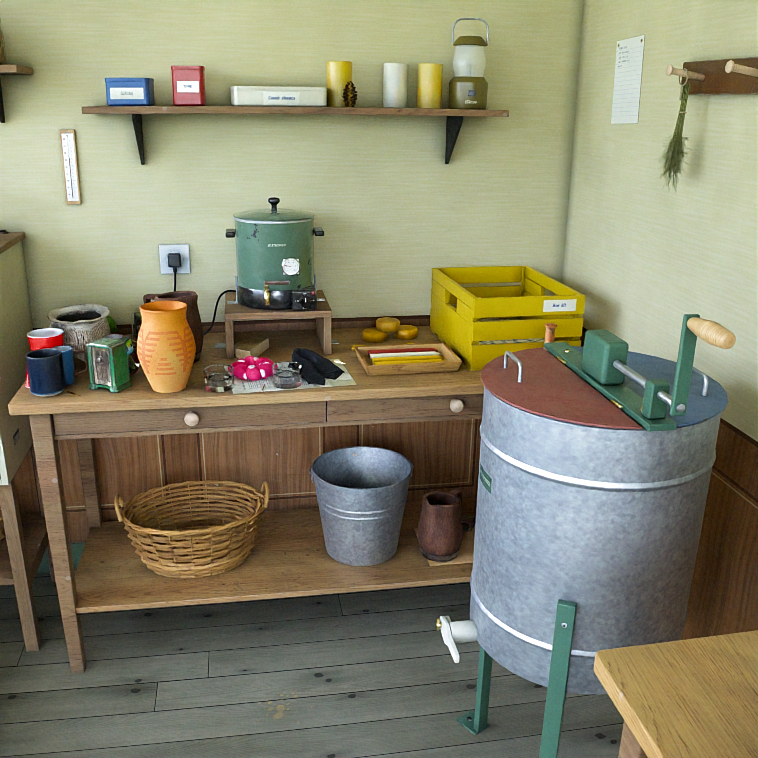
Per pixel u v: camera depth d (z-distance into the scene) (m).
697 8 1.675
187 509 2.333
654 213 1.908
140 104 1.995
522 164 2.351
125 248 2.236
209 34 2.092
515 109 2.295
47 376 1.795
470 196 2.356
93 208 2.186
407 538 2.371
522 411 1.308
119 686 2.023
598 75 2.164
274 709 1.959
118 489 2.467
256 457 2.511
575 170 2.349
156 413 1.878
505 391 1.372
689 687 0.897
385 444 2.573
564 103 2.313
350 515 2.146
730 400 1.636
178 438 2.447
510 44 2.232
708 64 1.625
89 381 1.923
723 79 1.577
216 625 2.277
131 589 2.095
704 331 1.073
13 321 2.062
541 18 2.223
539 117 2.314
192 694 2.003
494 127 2.302
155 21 2.059
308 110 2.020
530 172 2.363
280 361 2.093
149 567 2.167
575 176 2.351
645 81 1.915
